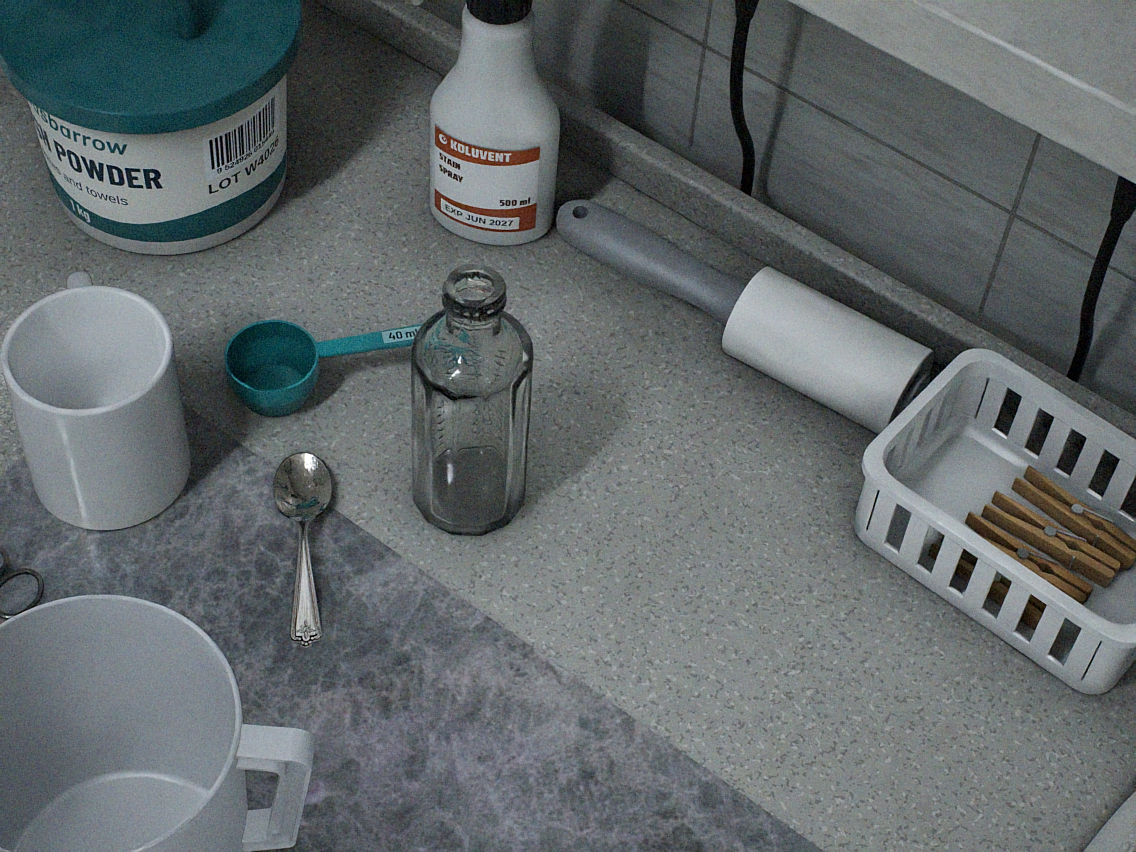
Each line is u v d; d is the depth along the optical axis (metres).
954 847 0.905
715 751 0.929
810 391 1.039
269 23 1.042
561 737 0.928
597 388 1.060
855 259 1.087
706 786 0.916
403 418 1.040
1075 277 1.045
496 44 1.011
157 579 0.969
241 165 1.067
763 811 0.910
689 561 0.994
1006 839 0.909
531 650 0.956
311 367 1.042
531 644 0.959
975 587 0.962
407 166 1.154
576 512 1.009
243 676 0.939
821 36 1.052
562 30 1.182
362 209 1.131
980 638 0.976
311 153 1.157
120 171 1.043
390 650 0.952
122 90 1.005
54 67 1.013
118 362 0.999
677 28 1.118
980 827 0.912
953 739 0.940
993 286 1.087
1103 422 0.987
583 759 0.921
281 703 0.931
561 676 0.948
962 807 0.918
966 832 0.910
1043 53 0.579
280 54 1.028
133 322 0.970
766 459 1.037
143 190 1.053
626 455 1.033
